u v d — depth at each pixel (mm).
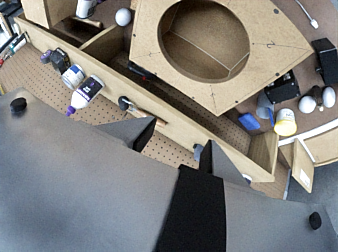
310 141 435
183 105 635
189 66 391
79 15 280
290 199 640
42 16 251
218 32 358
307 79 297
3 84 354
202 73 398
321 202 359
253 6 126
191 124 391
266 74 205
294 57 146
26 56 449
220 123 668
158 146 537
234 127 690
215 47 407
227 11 287
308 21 159
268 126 579
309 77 286
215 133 639
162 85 637
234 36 342
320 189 427
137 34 270
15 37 437
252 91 252
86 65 390
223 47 393
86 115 488
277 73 189
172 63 311
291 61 155
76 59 387
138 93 383
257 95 486
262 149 578
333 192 302
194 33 400
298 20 183
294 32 115
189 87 340
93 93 405
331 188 335
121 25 450
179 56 394
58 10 281
